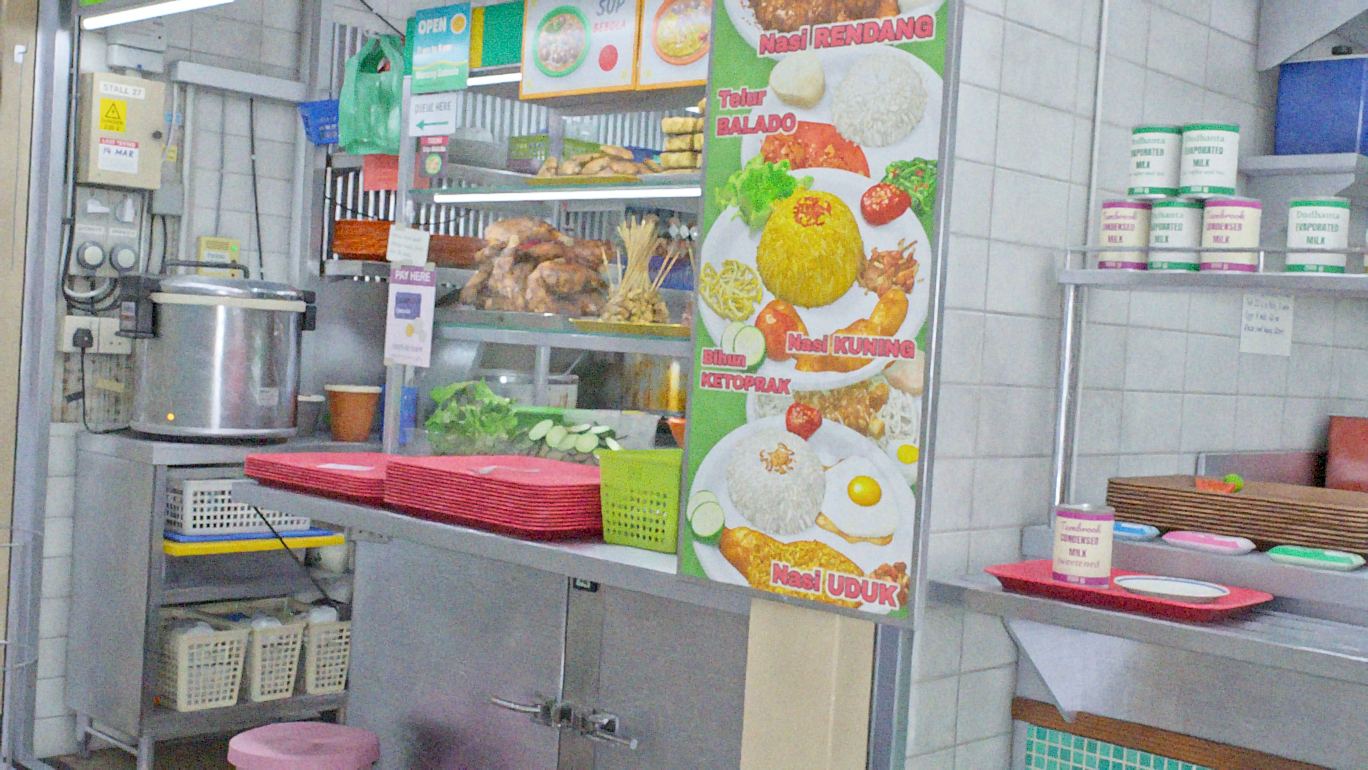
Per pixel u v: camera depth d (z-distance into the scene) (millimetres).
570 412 3712
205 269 4138
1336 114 2642
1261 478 2812
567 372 4595
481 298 3482
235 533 3882
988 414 2198
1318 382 3004
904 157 1905
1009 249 2209
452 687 3158
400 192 3466
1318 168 2575
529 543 2586
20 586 3631
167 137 4060
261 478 3190
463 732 3130
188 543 3758
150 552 3683
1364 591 1939
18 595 3630
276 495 3112
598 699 2866
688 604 2716
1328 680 1979
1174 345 2578
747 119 2081
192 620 3891
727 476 2091
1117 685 2177
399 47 3562
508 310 3292
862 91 1951
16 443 3834
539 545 2568
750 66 2080
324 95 4284
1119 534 2180
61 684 3953
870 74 1943
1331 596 1966
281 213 4315
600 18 3014
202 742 4167
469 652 3123
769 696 2059
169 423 3759
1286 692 2015
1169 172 2206
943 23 1870
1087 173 2347
